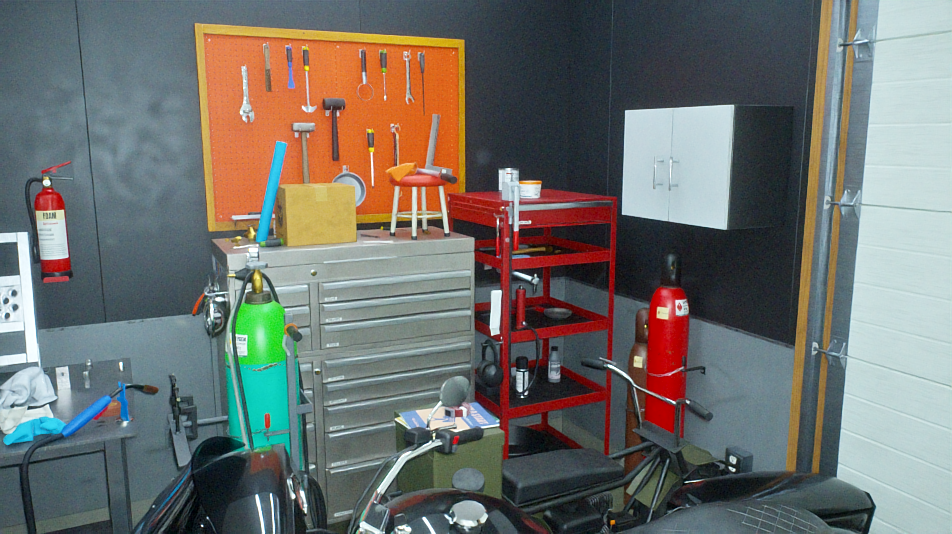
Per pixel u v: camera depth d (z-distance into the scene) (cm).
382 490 174.9
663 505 287.1
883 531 250.3
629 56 364.2
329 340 310.2
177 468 351.0
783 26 280.9
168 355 341.0
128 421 243.2
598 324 360.5
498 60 391.7
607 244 393.1
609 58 378.7
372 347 319.3
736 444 320.3
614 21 372.6
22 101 300.3
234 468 165.8
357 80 357.6
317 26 347.4
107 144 316.3
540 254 373.5
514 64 396.3
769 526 197.9
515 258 357.9
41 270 304.3
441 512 174.0
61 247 303.5
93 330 325.4
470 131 391.0
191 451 352.6
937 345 228.3
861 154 246.2
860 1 242.0
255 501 152.9
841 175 259.2
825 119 252.3
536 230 418.9
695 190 285.4
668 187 292.9
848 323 255.6
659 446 285.5
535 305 402.1
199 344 346.4
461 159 387.4
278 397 237.5
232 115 334.7
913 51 227.7
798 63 276.1
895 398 242.3
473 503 172.0
